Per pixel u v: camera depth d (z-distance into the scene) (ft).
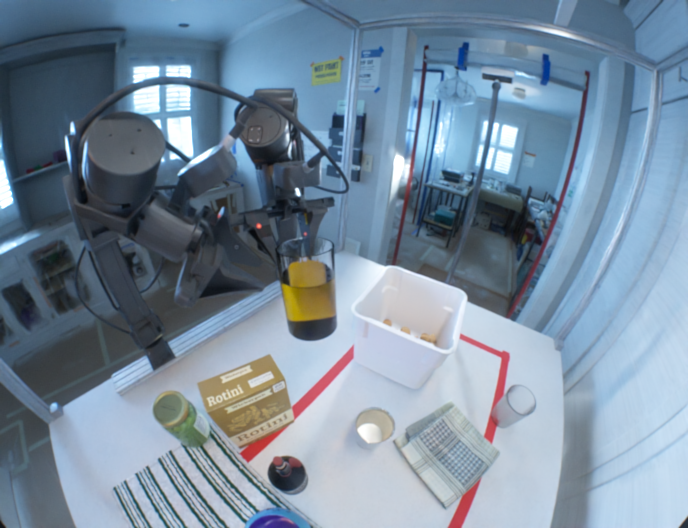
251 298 2.303
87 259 4.282
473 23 1.376
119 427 0.941
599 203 2.415
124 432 0.929
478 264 9.343
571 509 0.645
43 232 3.029
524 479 0.849
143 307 1.240
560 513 0.710
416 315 2.047
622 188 1.876
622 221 1.199
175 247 0.620
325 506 0.858
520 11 1.948
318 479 1.004
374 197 5.129
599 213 2.458
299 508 0.832
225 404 0.849
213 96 7.293
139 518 0.492
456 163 15.162
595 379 1.458
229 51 6.178
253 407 0.977
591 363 1.660
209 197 7.277
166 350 1.493
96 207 0.417
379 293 1.951
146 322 1.252
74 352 3.490
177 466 0.879
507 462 0.995
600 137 2.042
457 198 16.065
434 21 1.548
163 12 3.152
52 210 3.939
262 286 0.841
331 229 6.263
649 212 1.244
